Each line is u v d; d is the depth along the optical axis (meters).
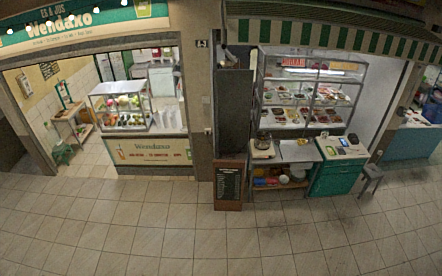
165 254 2.251
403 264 1.927
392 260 1.997
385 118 2.579
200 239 2.426
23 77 2.471
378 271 1.926
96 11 1.560
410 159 3.408
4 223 2.278
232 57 2.702
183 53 1.987
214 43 1.992
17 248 2.026
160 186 3.084
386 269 1.925
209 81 2.183
